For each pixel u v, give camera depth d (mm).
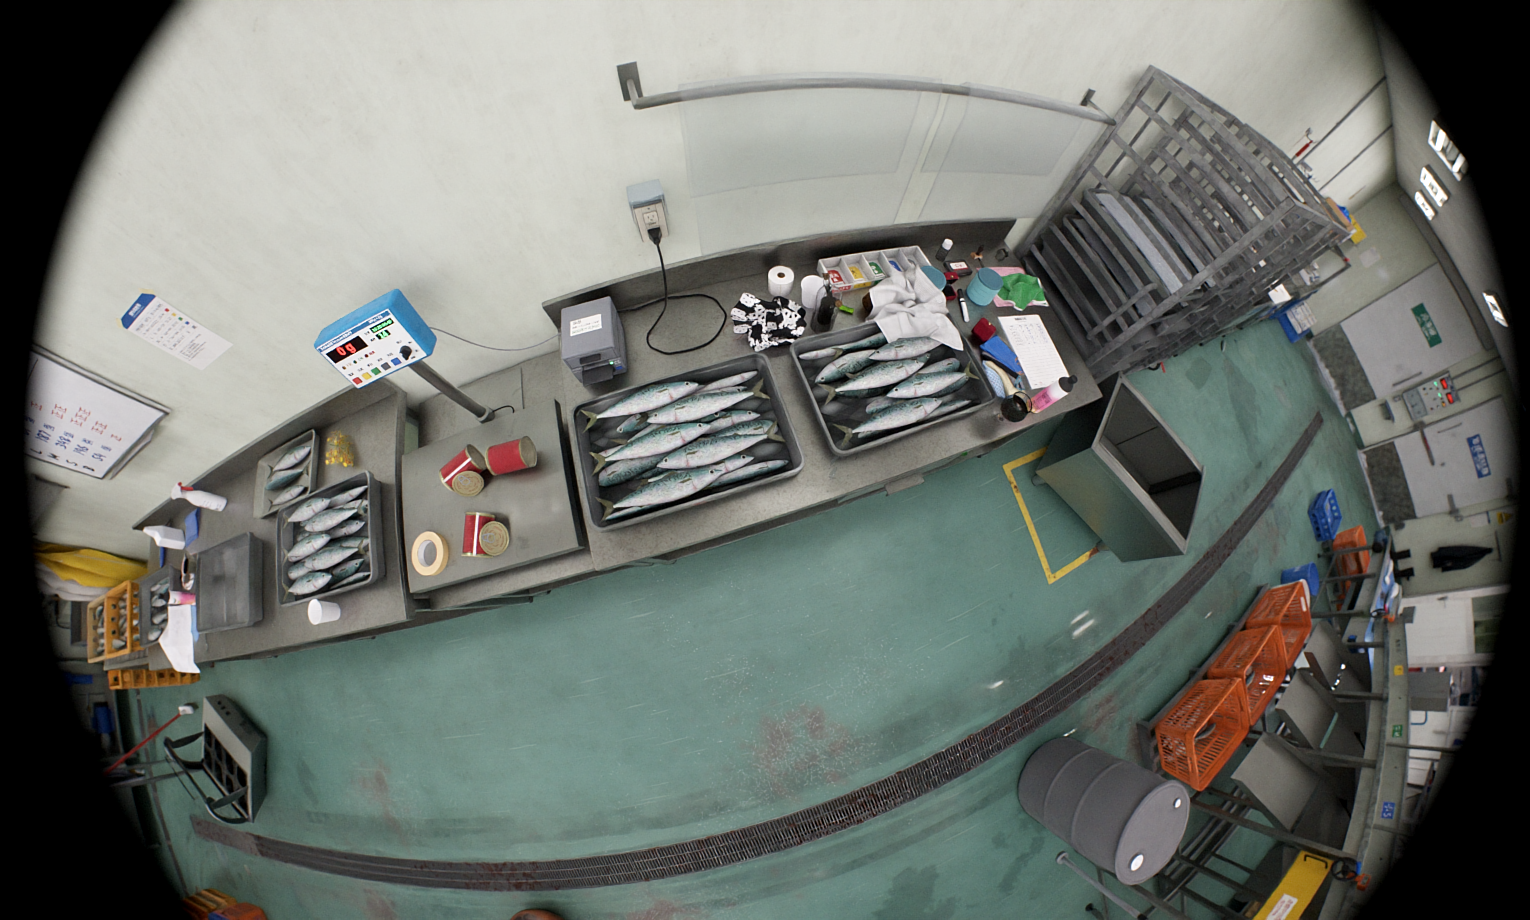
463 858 1124
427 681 1433
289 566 778
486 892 1069
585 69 510
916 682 1620
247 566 763
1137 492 1393
